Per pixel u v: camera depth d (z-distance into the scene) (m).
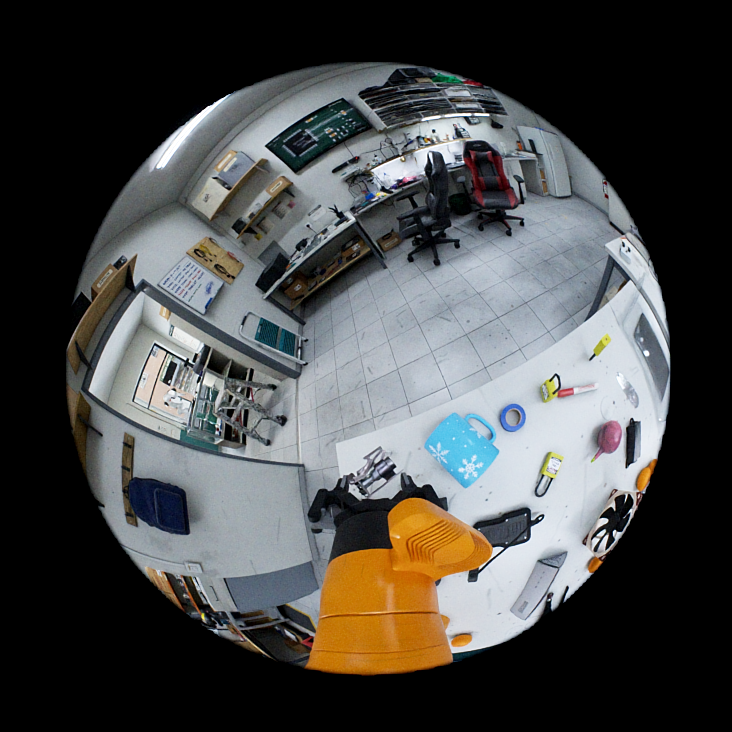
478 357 1.147
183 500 0.473
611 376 0.160
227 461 0.989
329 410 1.688
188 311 1.059
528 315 1.007
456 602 0.146
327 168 1.326
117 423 0.293
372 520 0.110
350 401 1.598
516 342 1.015
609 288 0.479
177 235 0.909
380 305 1.879
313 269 2.436
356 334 1.898
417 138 0.984
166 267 0.830
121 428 0.315
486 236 1.466
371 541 0.087
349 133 0.900
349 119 0.706
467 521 0.268
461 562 0.060
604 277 0.266
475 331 1.224
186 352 2.962
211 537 0.535
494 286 1.246
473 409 0.369
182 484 0.592
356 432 1.442
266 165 1.051
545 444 0.243
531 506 0.203
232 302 1.588
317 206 1.749
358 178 1.513
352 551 0.080
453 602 0.150
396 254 2.133
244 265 1.905
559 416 0.243
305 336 2.454
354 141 1.040
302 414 1.873
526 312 1.023
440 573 0.060
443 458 0.293
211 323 1.286
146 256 0.570
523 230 1.204
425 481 0.360
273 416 1.892
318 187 1.528
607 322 0.183
